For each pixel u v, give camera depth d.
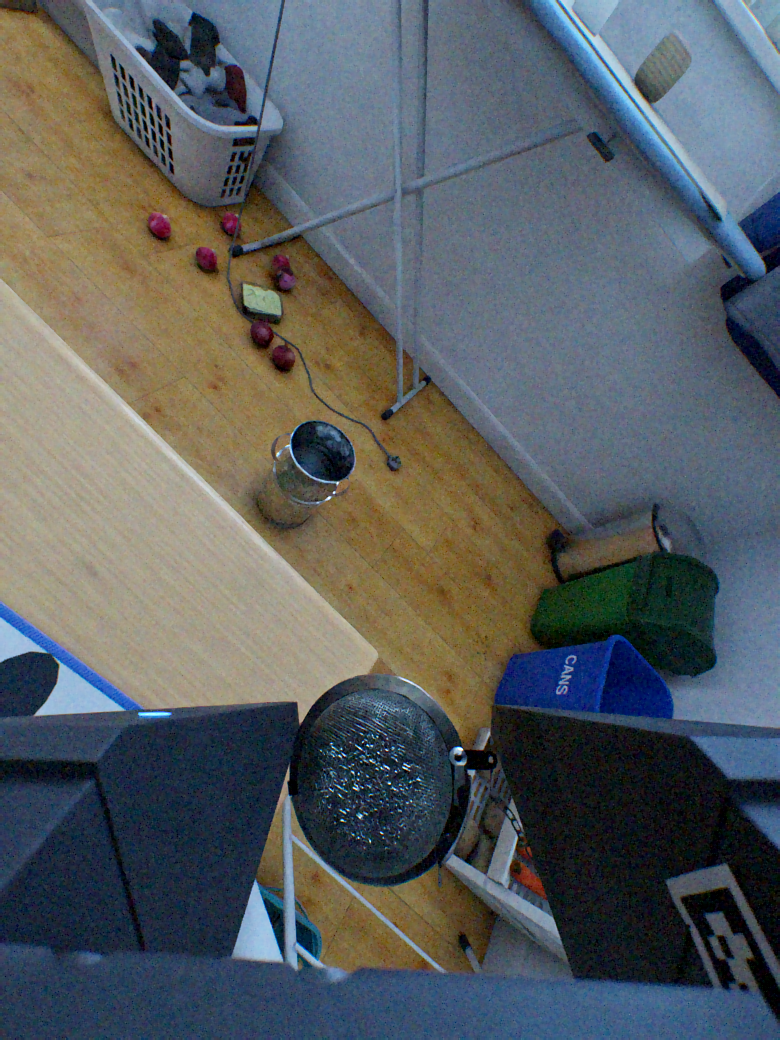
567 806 0.069
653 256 0.997
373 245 1.389
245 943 0.156
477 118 1.023
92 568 0.189
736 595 1.155
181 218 1.254
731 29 0.742
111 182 1.174
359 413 1.329
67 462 0.200
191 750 0.059
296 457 1.000
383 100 1.112
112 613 0.187
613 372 1.211
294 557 1.035
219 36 1.250
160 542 0.208
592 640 1.178
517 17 0.693
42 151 1.099
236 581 0.219
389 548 1.193
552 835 0.076
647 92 0.743
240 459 1.059
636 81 0.748
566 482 1.541
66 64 1.249
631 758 0.051
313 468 1.031
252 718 0.085
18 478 0.188
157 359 1.045
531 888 0.805
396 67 0.840
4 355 0.203
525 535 1.526
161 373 1.037
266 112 1.263
